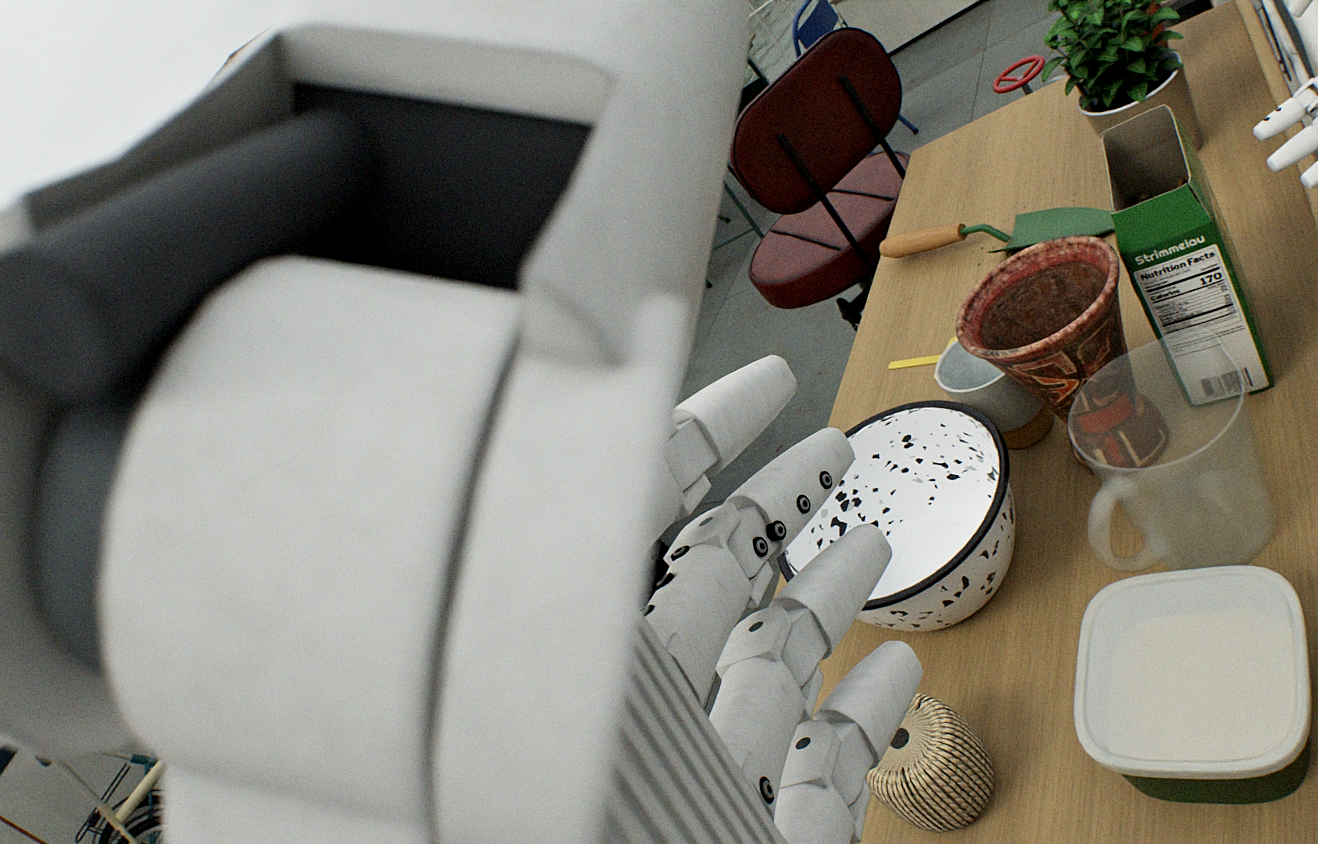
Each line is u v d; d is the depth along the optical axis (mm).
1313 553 427
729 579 122
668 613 108
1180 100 705
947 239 907
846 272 1435
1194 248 468
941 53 3844
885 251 987
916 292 932
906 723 472
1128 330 656
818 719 139
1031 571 567
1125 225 480
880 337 920
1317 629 399
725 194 4699
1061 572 548
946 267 924
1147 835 395
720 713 115
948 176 1075
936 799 443
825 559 147
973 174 1030
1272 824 353
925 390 796
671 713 54
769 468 147
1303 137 392
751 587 127
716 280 3822
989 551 523
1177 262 479
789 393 149
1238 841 360
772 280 1537
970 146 1090
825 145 1253
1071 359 494
